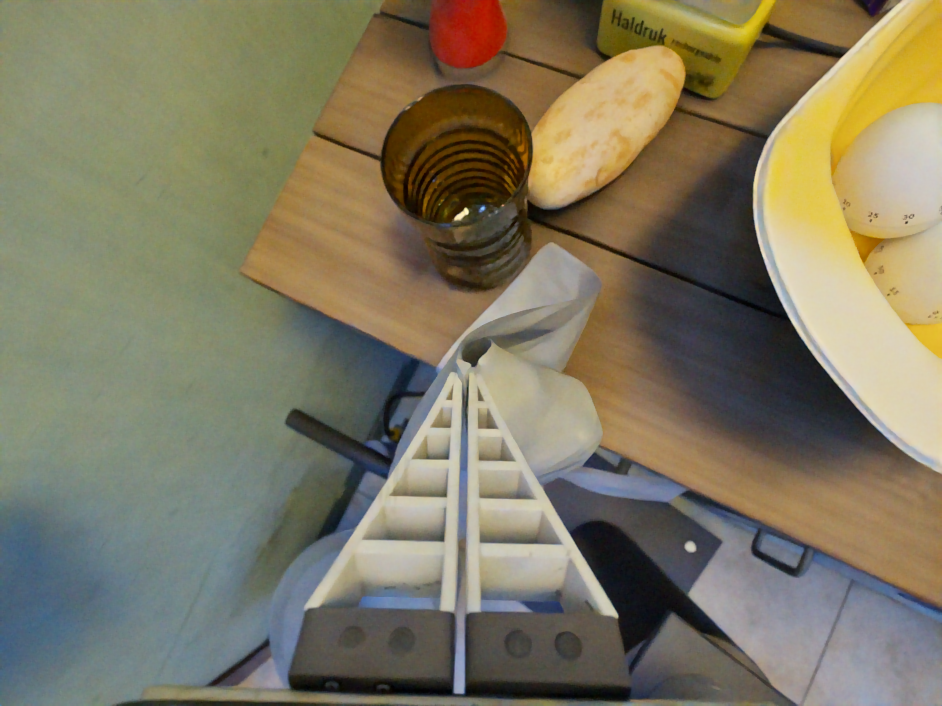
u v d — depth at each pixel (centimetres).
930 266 25.6
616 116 31.0
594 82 31.7
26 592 43.3
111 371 41.6
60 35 28.5
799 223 20.4
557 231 36.3
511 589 11.5
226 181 44.0
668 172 35.7
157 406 48.1
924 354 19.5
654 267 35.3
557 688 8.8
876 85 26.6
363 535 11.1
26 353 34.5
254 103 43.2
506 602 111.7
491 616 9.6
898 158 23.1
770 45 36.1
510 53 39.3
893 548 30.1
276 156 48.3
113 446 45.2
